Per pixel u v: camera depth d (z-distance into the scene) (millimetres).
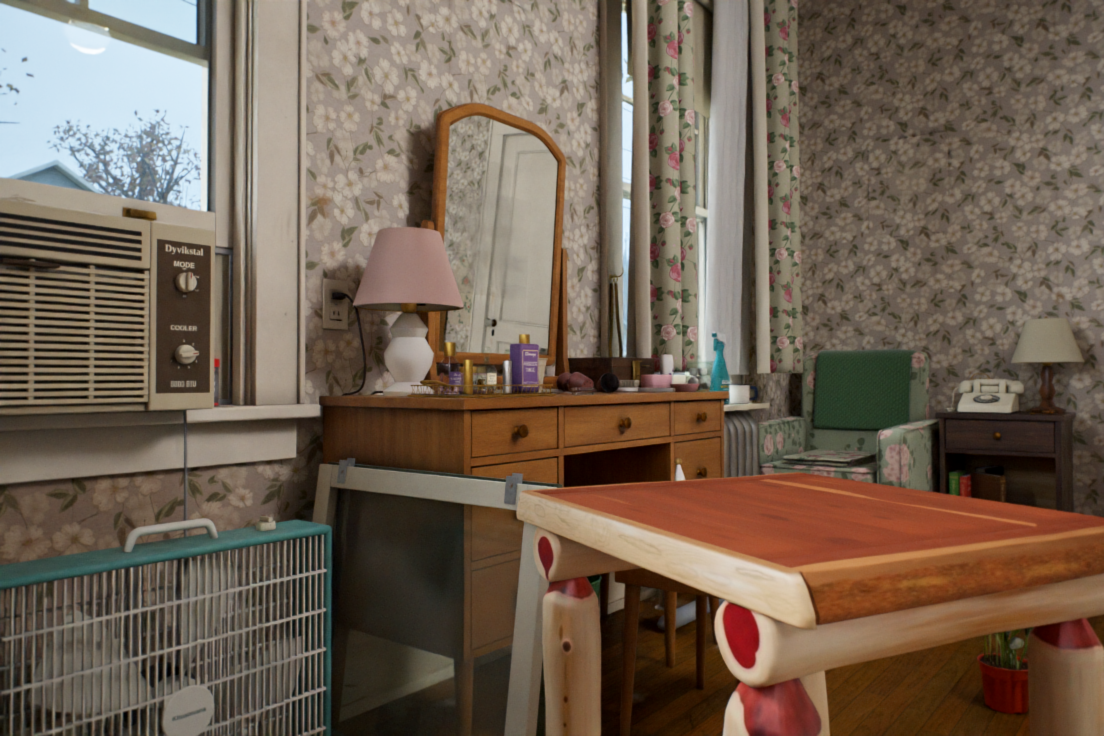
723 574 780
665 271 2593
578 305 2662
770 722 751
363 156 1980
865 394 3656
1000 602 867
